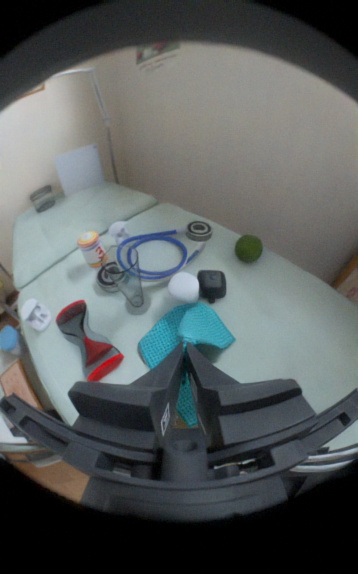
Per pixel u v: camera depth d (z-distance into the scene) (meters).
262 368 0.200
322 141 0.375
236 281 0.326
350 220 0.453
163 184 1.186
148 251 0.385
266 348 0.223
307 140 0.422
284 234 0.760
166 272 0.328
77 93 0.619
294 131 0.436
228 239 0.415
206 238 0.404
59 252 0.409
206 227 0.420
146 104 0.794
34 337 0.219
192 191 1.041
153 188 1.293
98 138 1.001
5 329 0.300
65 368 0.191
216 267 0.351
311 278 0.320
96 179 0.717
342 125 0.261
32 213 0.594
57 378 0.174
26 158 0.657
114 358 0.191
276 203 0.703
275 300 0.289
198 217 0.496
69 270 0.347
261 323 0.259
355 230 0.449
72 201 0.635
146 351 0.221
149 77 0.620
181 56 0.422
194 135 0.770
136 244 0.390
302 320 0.249
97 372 0.170
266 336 0.239
